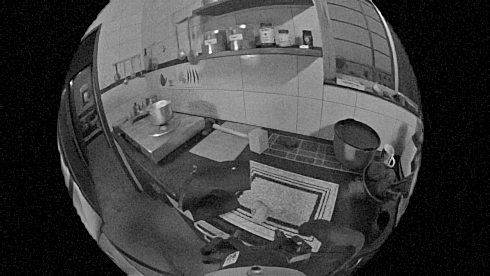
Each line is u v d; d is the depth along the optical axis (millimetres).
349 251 204
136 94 1329
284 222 378
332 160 578
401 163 335
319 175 523
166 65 1104
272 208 432
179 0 730
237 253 109
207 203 466
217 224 408
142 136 762
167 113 773
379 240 140
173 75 1108
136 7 852
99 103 933
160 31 967
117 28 795
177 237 1032
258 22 619
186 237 1044
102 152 2353
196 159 693
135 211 1223
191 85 1050
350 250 205
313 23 489
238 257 100
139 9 911
